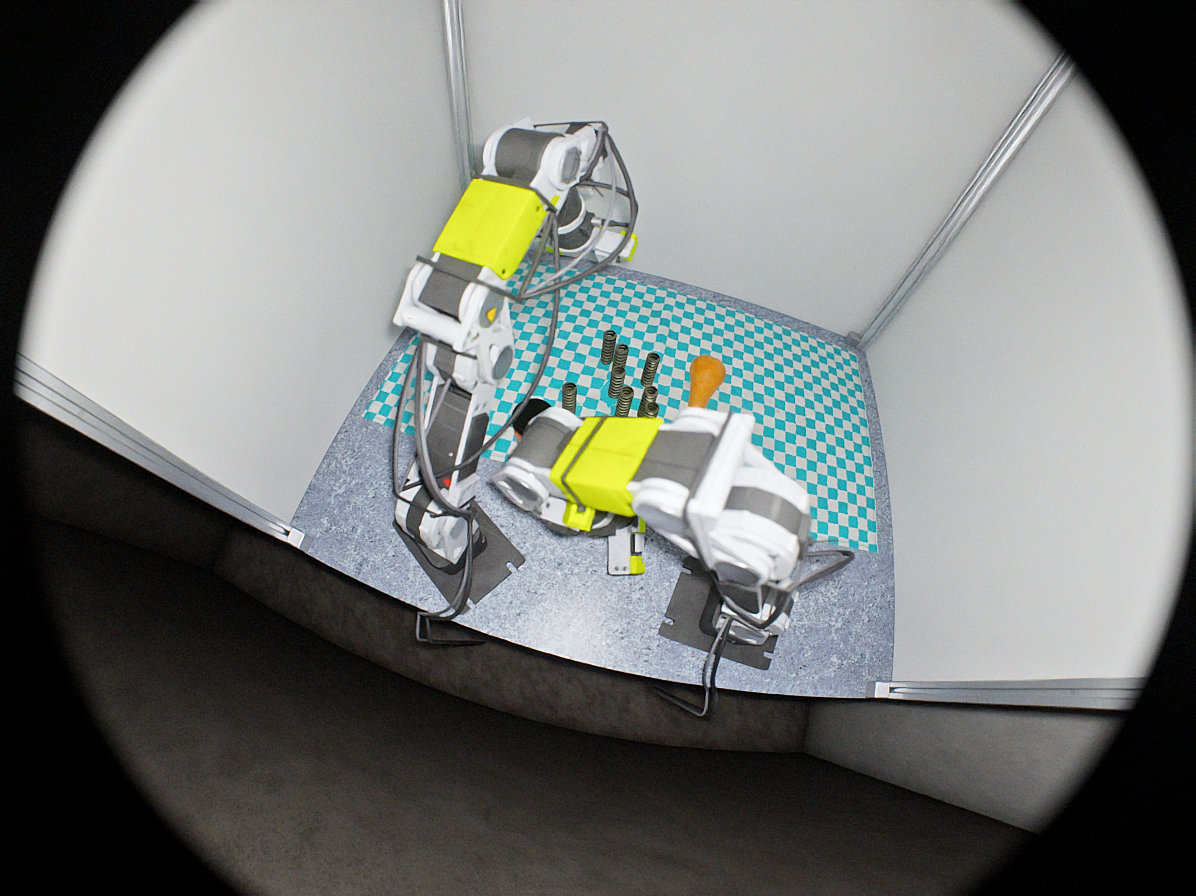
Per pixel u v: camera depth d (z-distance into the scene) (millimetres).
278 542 1221
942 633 412
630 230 330
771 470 275
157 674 312
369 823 273
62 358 160
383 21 340
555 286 332
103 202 158
